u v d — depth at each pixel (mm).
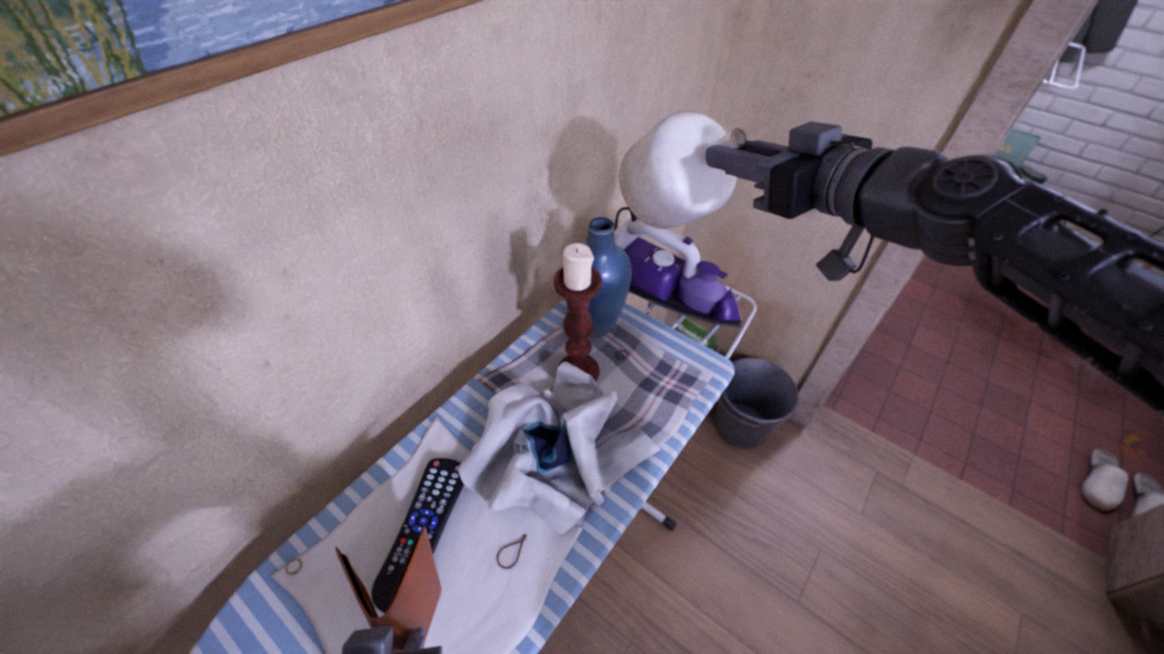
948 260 395
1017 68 932
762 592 1476
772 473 1729
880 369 2044
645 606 1444
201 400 587
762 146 546
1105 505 1644
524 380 896
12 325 419
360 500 744
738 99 1311
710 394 887
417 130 652
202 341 555
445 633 633
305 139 542
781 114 1266
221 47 438
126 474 557
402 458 791
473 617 645
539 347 947
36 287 420
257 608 646
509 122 780
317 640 624
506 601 659
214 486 659
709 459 1758
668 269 1012
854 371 2034
